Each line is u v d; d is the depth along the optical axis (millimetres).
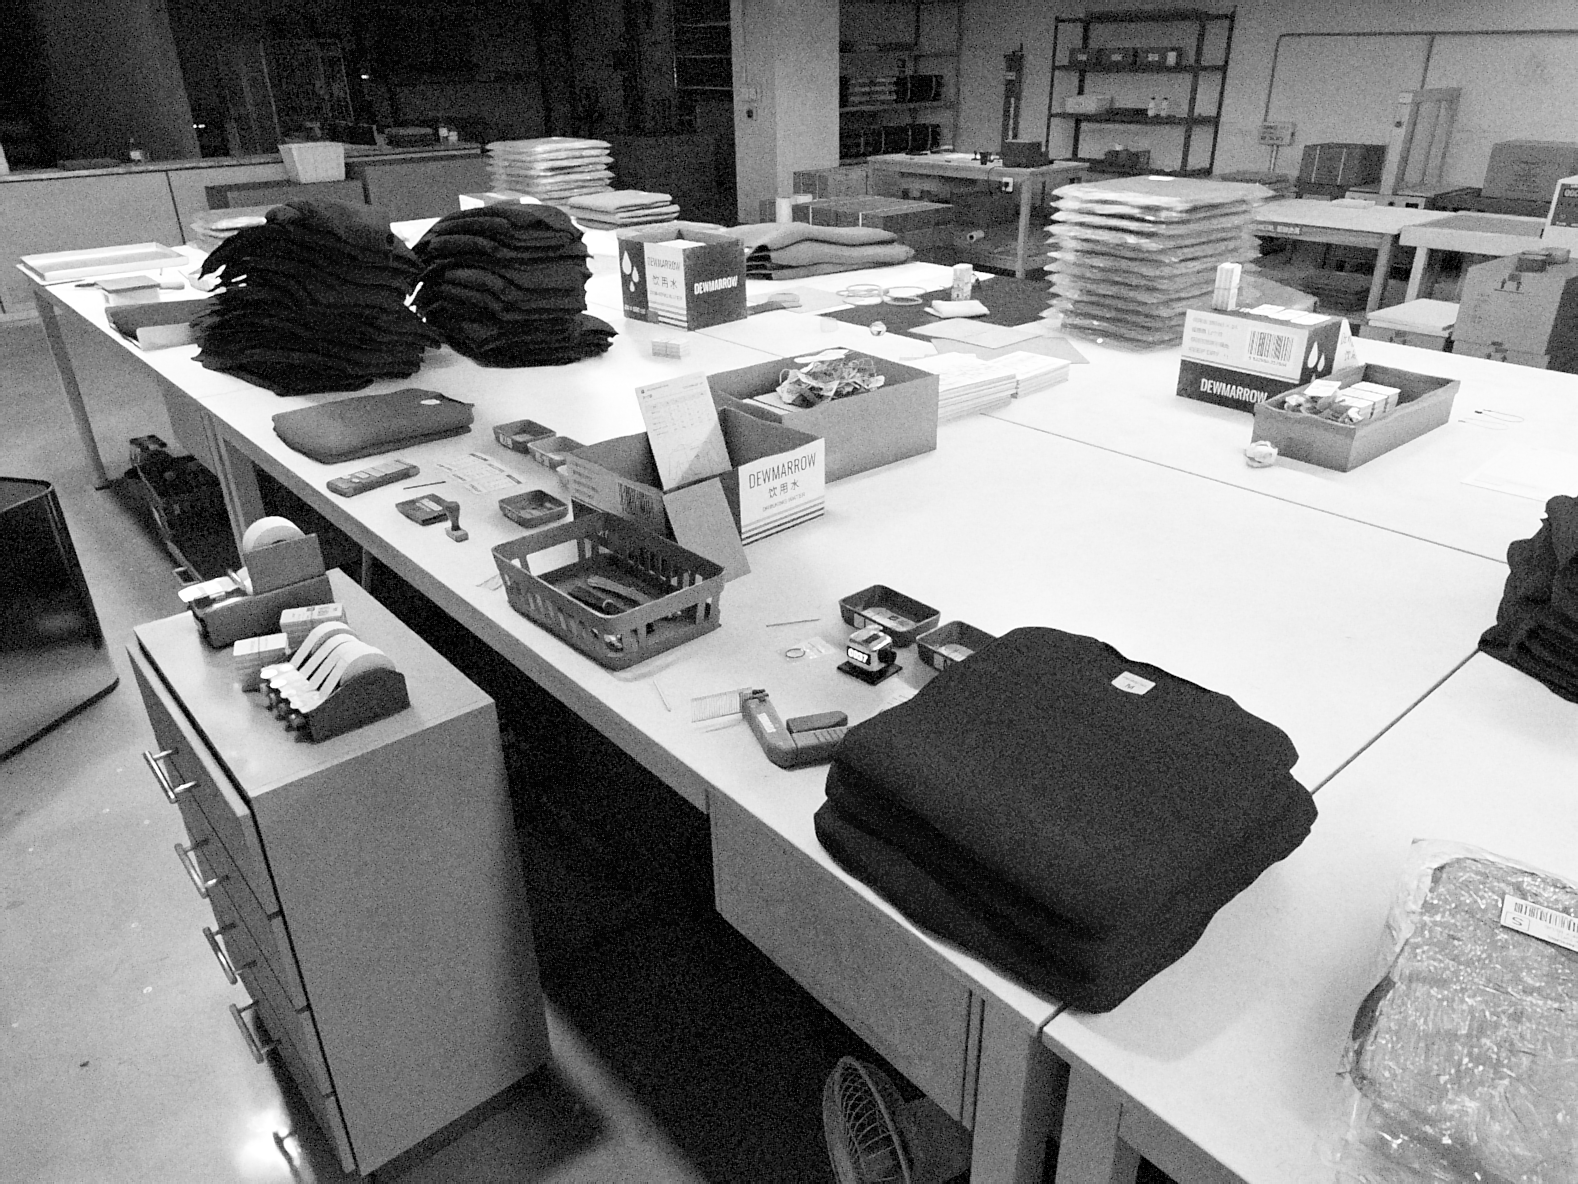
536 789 2540
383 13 15464
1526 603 1338
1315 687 1332
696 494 1594
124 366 6283
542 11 16754
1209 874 924
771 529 1744
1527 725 1253
